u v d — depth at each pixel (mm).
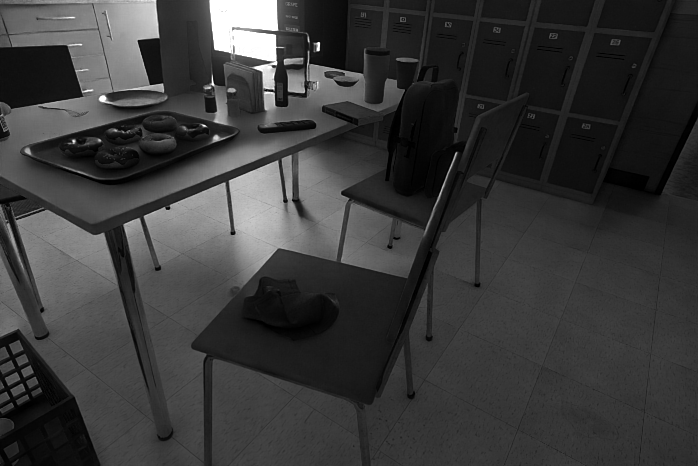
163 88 1640
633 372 1562
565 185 2718
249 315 1013
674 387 1516
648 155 2814
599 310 1841
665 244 2331
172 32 1460
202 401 1367
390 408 1378
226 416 1327
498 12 2542
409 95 1440
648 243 2332
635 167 2878
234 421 1314
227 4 3156
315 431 1298
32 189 908
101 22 2826
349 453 1246
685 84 2580
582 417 1391
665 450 1314
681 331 1759
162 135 1115
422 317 1745
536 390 1469
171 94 1544
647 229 2462
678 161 3412
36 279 1831
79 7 2701
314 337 987
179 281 1863
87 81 2867
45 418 1001
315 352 949
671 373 1569
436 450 1268
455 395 1433
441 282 1948
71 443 1079
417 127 1465
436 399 1416
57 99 1798
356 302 1097
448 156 1505
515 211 2572
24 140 1130
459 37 2712
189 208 2407
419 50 2881
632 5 2212
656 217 2592
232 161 1088
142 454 1218
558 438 1323
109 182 933
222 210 2406
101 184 943
